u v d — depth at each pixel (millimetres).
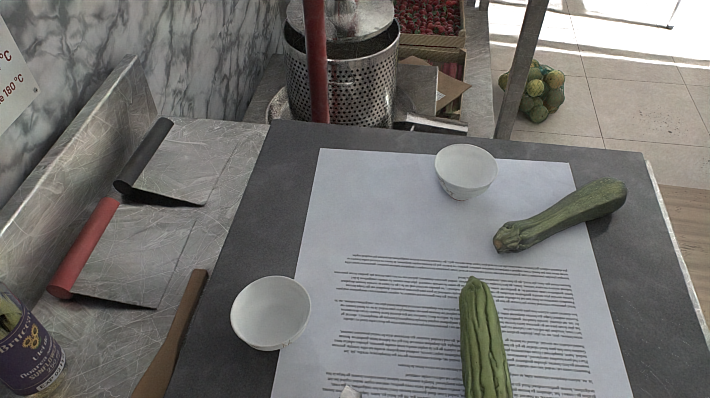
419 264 524
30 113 555
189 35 913
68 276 531
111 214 593
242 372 449
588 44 2551
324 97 846
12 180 540
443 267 522
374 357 458
